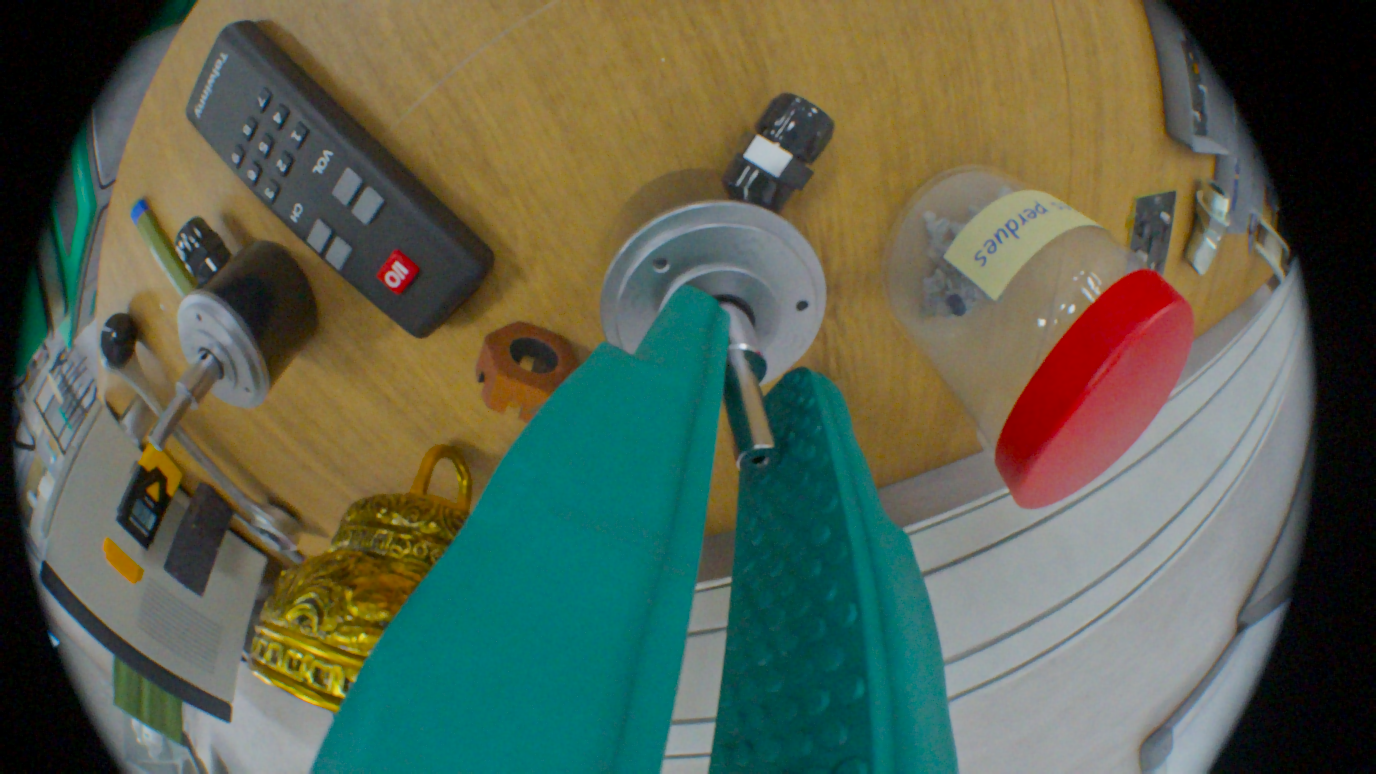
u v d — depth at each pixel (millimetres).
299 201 79
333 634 73
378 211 89
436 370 156
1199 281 99
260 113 52
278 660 61
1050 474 72
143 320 92
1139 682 72
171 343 112
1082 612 105
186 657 145
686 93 90
